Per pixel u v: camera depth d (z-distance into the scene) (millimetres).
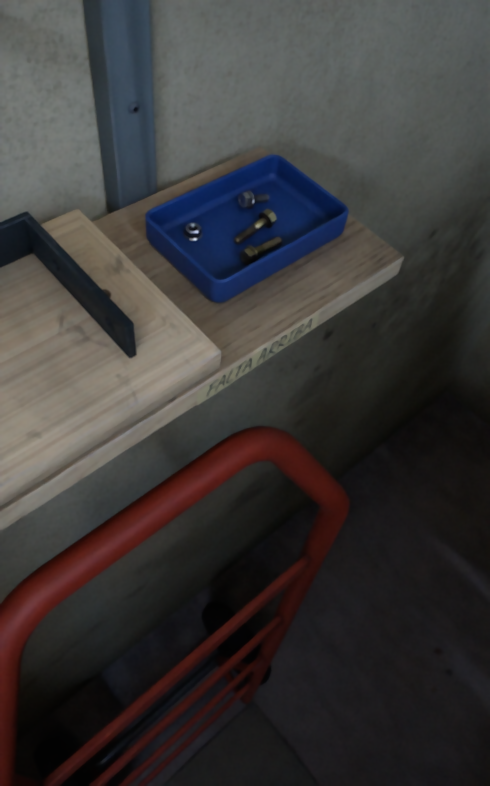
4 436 315
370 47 551
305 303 410
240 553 1495
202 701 1350
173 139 468
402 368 1362
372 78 584
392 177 742
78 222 408
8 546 712
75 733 1295
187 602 1465
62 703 1318
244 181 460
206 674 1288
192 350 357
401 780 1299
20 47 346
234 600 1478
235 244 430
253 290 412
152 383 341
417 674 1421
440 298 1203
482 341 1685
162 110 442
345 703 1373
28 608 355
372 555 1573
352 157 652
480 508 1675
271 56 478
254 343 387
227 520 1235
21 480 308
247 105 496
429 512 1655
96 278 381
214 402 827
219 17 422
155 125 447
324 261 434
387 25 547
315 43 501
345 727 1346
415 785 1297
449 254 1066
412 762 1320
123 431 343
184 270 406
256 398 915
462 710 1387
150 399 341
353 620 1477
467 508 1672
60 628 1006
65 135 403
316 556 624
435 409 1848
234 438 427
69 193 436
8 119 369
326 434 1304
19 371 338
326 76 538
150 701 554
